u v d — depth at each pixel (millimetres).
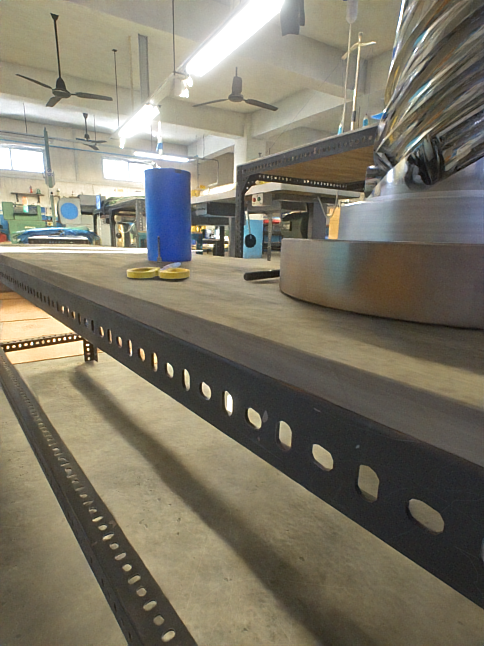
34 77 5841
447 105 219
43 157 9053
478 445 94
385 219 225
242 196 1403
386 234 225
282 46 4591
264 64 4553
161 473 784
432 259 171
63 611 494
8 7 4257
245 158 7936
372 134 843
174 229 549
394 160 254
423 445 106
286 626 481
